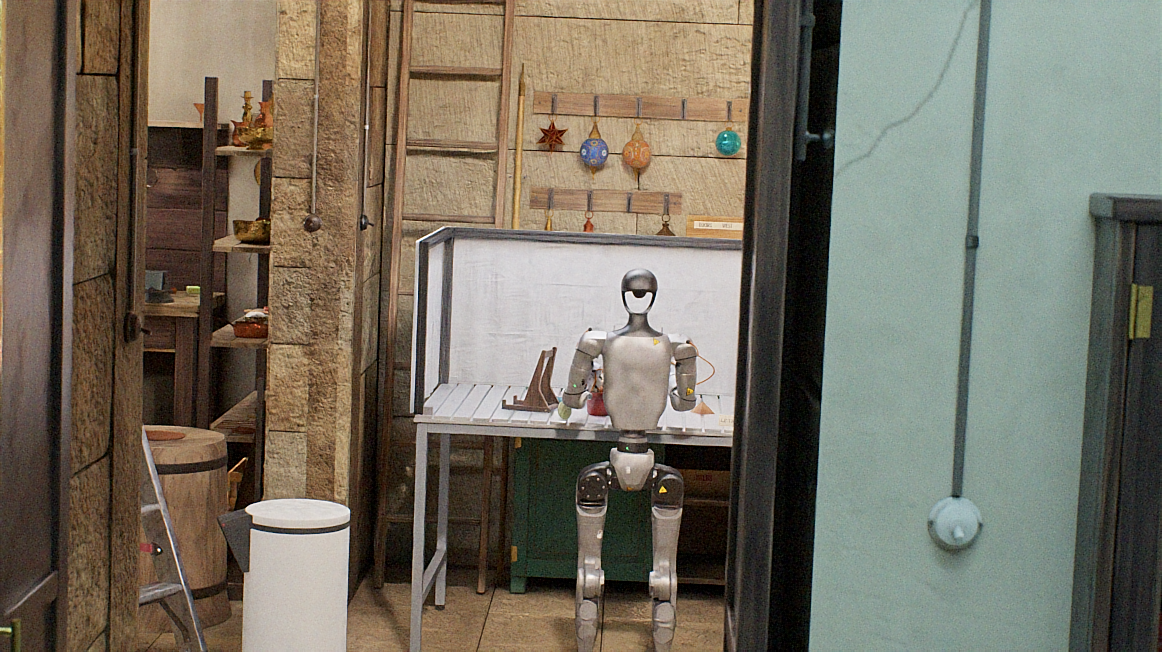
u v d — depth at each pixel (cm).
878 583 249.8
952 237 245.4
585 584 655.5
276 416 752.4
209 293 809.7
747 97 816.2
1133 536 236.5
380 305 831.8
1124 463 235.7
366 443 803.2
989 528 248.7
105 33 385.3
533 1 814.4
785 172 239.2
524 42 815.8
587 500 660.6
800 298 286.1
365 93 753.2
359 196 750.5
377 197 806.9
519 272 755.0
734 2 812.6
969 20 242.8
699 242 747.8
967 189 244.7
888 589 249.8
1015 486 248.1
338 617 628.5
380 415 833.0
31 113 270.8
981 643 250.2
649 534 786.7
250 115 863.4
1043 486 248.1
